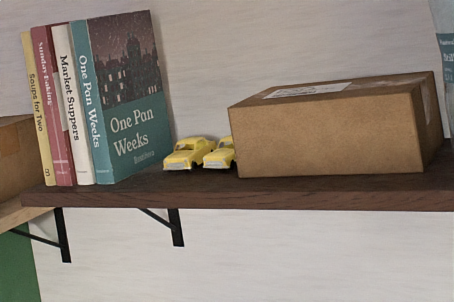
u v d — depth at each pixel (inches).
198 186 35.47
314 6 40.08
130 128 41.08
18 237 53.06
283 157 34.32
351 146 32.59
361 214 39.79
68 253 51.98
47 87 40.76
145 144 42.08
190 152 39.61
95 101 39.27
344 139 32.72
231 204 33.54
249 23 42.39
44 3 51.08
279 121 34.26
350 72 39.33
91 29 39.37
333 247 40.89
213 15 43.66
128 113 41.12
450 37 29.05
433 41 36.77
